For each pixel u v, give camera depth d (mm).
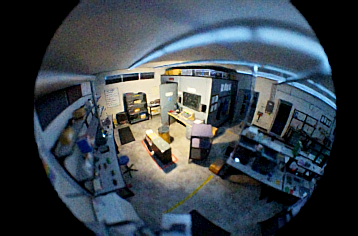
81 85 1630
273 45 455
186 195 1577
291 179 672
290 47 296
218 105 3725
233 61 1616
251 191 1374
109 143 1941
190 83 3601
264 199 982
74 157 694
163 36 782
